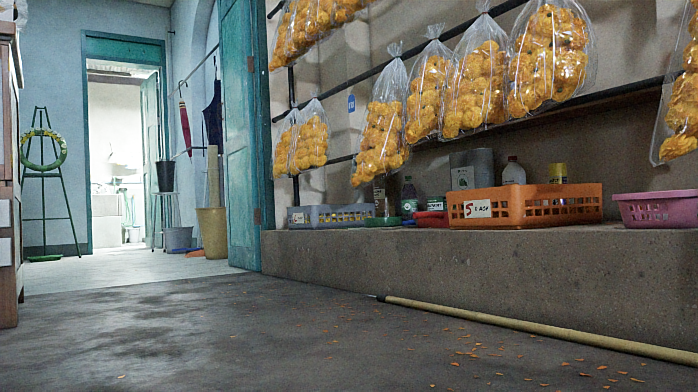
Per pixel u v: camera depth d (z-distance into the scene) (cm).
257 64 281.2
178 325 147.8
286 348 115.3
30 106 551.0
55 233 556.4
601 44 166.3
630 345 97.1
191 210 569.6
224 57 329.8
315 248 220.4
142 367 105.9
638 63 156.1
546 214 134.5
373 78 280.3
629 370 88.4
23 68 549.7
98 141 905.7
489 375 89.5
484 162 197.4
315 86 299.7
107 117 915.6
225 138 332.8
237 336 129.8
